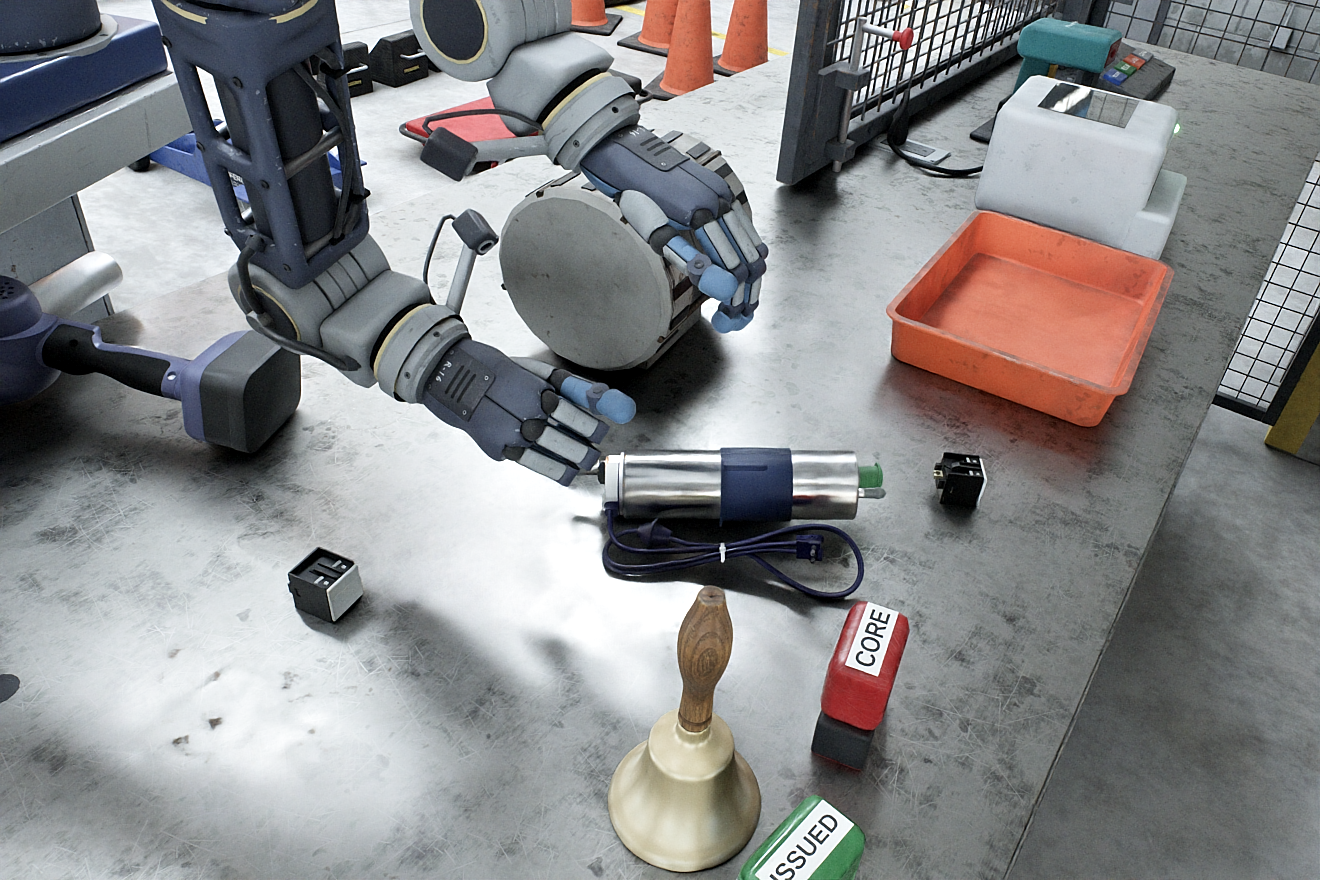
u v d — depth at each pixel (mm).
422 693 572
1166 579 2112
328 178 551
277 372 721
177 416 748
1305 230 3787
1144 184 1102
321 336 597
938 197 1246
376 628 606
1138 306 1055
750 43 4519
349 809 510
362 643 596
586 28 4879
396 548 662
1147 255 1137
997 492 778
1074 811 1632
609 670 599
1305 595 2117
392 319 593
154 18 4385
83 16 744
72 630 582
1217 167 1446
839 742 551
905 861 519
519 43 569
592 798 529
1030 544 732
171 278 2665
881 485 719
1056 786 1667
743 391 854
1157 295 976
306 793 515
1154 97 1703
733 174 877
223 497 684
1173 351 990
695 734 488
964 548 721
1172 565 2150
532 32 575
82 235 2101
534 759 545
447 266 975
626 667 602
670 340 889
